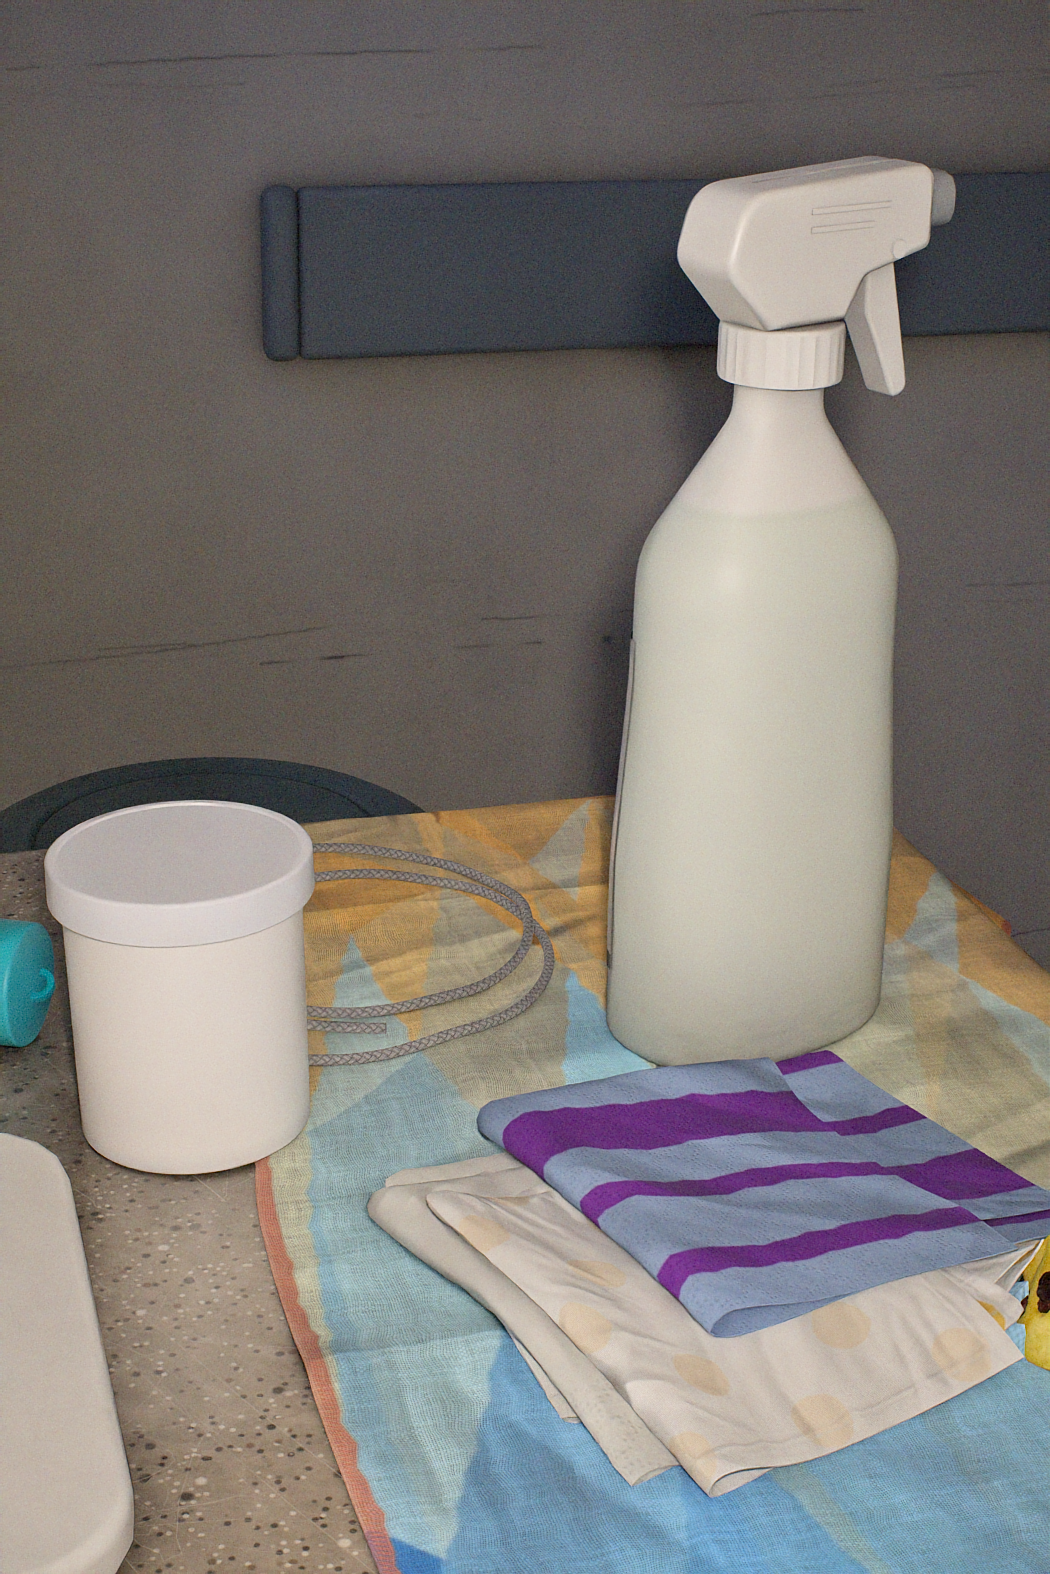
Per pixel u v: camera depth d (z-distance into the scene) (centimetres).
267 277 202.9
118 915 65.6
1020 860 246.1
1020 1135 71.8
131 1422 58.5
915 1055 76.3
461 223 205.2
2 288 199.8
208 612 214.3
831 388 222.4
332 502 213.7
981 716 238.9
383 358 210.4
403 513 215.8
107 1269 64.5
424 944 82.8
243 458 210.2
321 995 79.3
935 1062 75.9
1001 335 225.0
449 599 219.8
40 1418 56.3
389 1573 53.6
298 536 214.0
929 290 218.6
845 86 212.7
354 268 204.2
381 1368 60.1
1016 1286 61.8
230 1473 56.8
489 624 221.7
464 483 216.3
